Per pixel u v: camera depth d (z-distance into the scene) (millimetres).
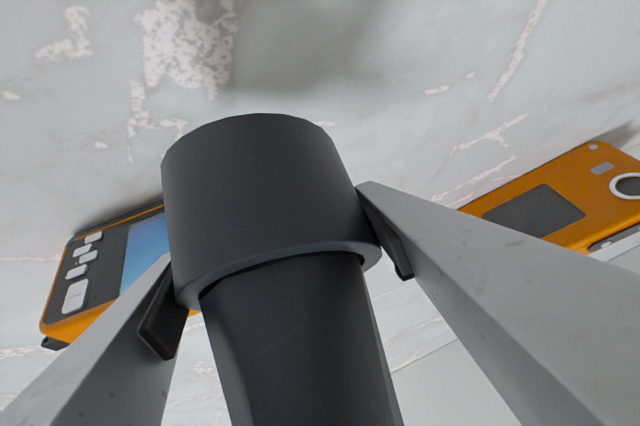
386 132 170
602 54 169
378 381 57
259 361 53
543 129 197
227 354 58
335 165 74
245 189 61
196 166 67
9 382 246
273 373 52
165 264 80
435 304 56
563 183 207
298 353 52
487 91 168
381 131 169
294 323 55
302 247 57
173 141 145
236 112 143
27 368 239
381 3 127
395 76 149
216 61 127
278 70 135
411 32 137
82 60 116
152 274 76
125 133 137
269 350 53
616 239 190
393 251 59
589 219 188
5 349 218
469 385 404
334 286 61
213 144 68
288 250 57
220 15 116
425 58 147
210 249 58
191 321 249
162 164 77
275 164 65
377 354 60
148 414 53
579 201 196
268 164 65
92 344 54
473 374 406
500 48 153
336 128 161
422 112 167
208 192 63
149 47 118
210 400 372
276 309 56
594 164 204
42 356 234
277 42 127
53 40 110
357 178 188
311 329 54
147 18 112
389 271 269
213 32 120
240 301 58
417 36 139
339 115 156
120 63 119
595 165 204
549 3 143
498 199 221
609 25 158
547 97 180
